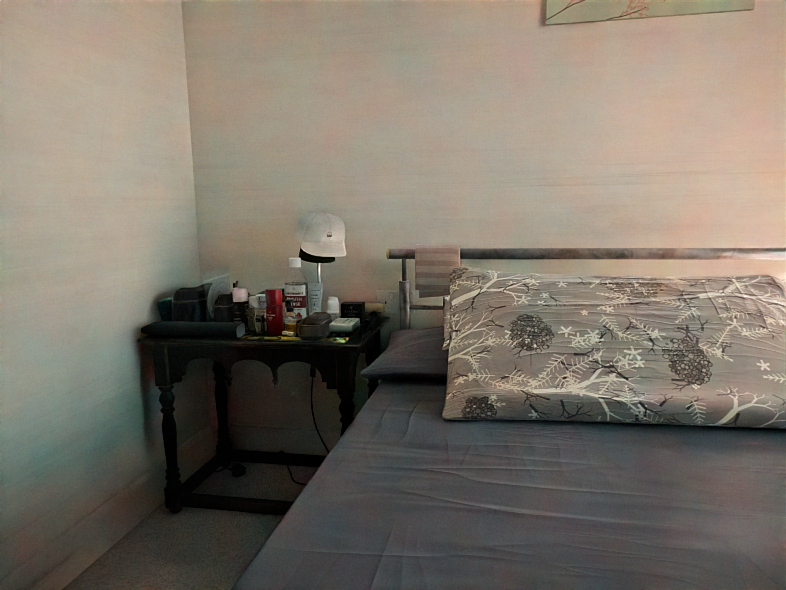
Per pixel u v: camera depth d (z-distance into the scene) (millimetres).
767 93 1927
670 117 1992
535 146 2088
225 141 2304
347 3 2134
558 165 2084
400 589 808
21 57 1528
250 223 2337
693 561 860
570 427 1371
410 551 895
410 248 2119
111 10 1864
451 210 2179
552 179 2095
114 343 1900
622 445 1266
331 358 1862
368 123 2187
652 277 1717
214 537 1914
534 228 2133
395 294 2261
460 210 2173
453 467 1175
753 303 1580
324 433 2407
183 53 2270
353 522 979
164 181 2158
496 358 1515
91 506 1807
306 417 2423
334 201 2258
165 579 1704
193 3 2242
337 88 2189
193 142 2329
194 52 2271
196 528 1969
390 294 2259
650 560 864
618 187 2058
